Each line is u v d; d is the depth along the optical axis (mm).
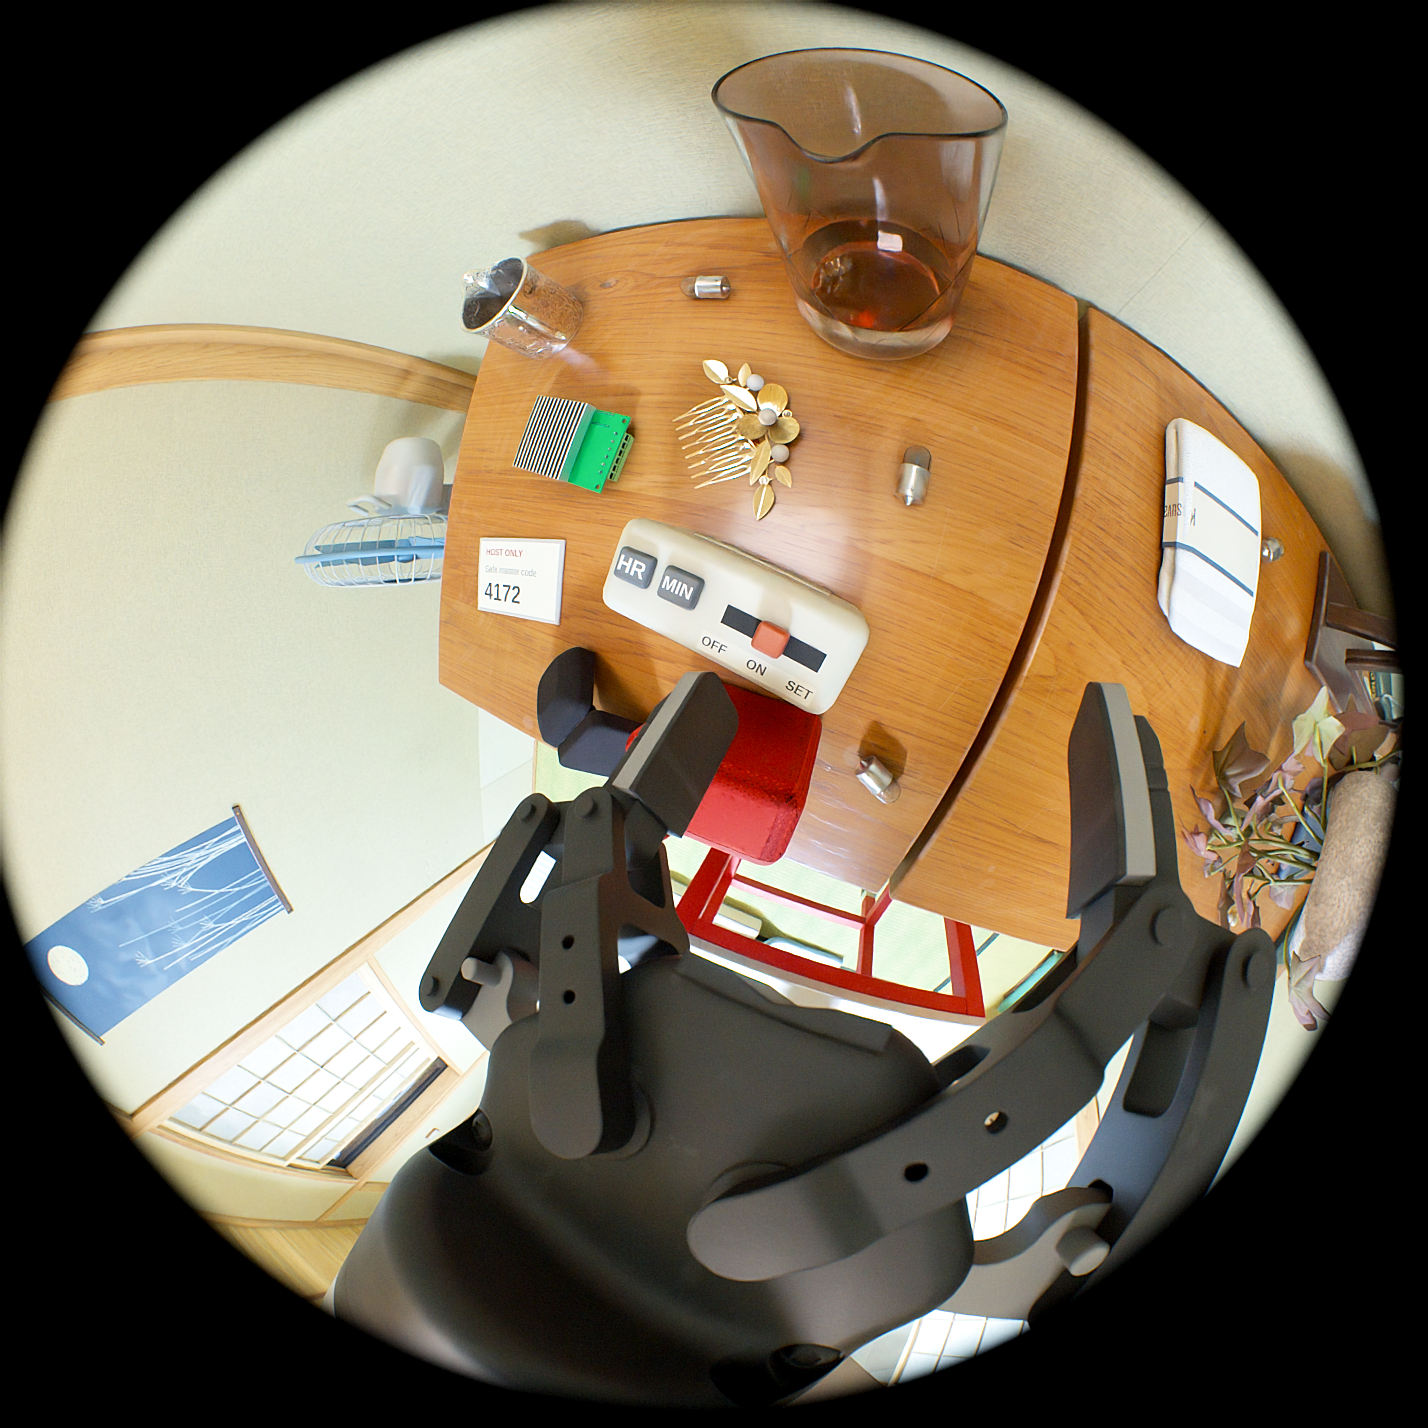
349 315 221
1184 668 116
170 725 264
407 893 941
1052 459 128
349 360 335
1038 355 107
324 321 211
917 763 206
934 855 216
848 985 367
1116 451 106
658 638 245
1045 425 123
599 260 171
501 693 314
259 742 454
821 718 221
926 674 192
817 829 242
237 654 379
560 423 196
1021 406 125
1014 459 138
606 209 138
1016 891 198
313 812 601
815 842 245
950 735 195
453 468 674
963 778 204
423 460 396
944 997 342
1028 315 98
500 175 82
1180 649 116
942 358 133
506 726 1205
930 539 171
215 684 346
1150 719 135
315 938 610
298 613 480
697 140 67
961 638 179
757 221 129
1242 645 74
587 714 229
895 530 177
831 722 220
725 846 153
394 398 465
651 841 86
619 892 63
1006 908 203
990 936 944
